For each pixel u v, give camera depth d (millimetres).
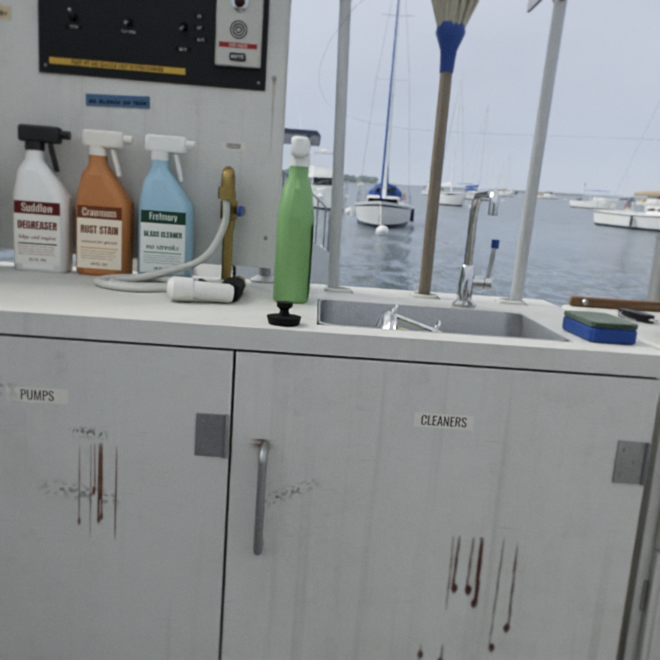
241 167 1278
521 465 900
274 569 924
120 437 886
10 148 1267
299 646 946
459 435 891
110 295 1033
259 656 948
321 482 901
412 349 869
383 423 887
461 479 903
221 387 875
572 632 947
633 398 885
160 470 895
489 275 1185
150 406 878
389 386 878
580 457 899
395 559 923
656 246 1478
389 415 885
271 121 1263
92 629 937
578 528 918
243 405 880
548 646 951
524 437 893
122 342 872
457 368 874
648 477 1032
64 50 1232
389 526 914
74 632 937
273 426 886
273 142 1271
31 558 916
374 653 950
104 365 867
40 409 877
